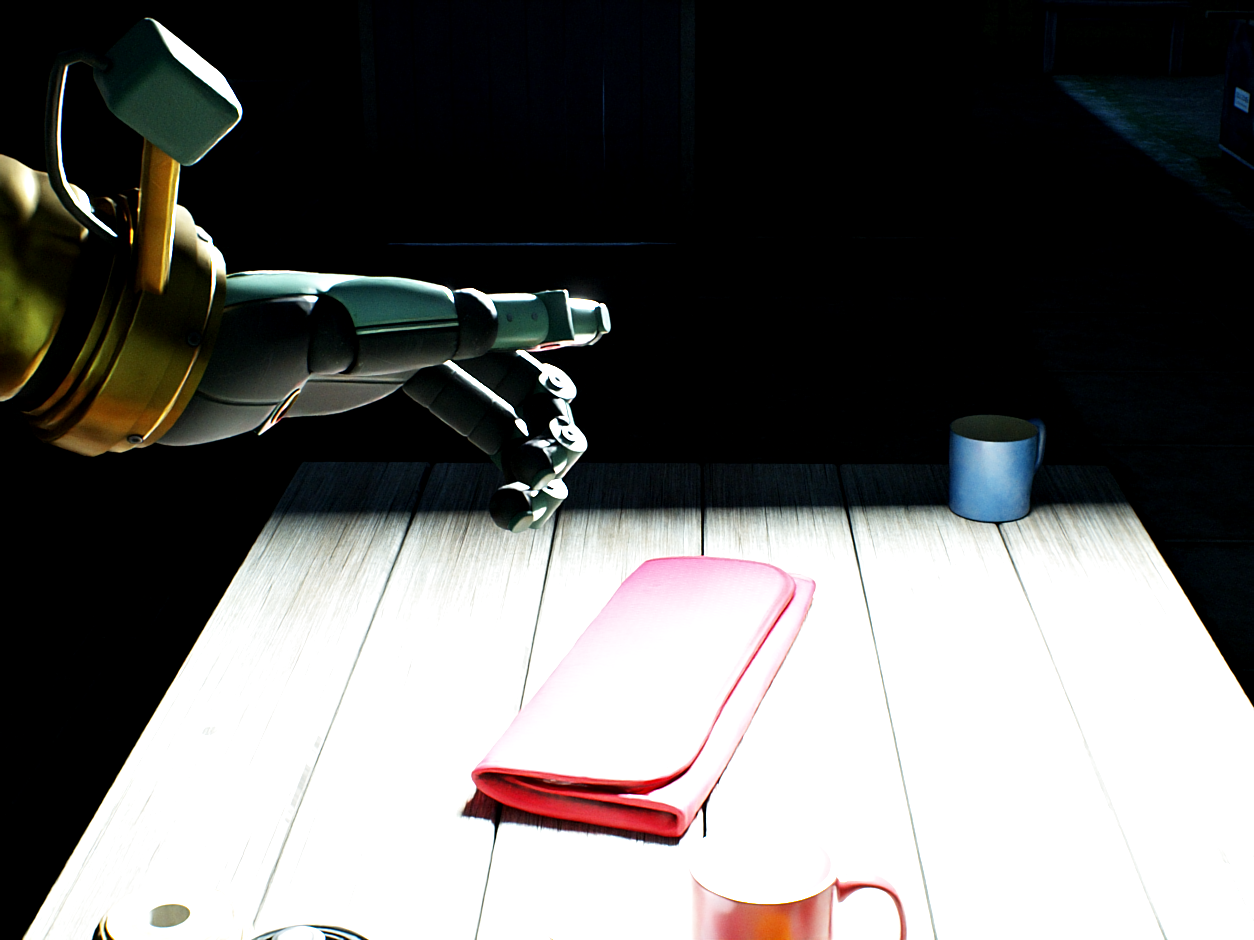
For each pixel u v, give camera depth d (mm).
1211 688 1412
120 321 429
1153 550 1673
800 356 5050
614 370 4936
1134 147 8092
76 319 428
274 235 3842
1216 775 1285
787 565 1645
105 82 380
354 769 1302
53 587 3591
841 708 1386
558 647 1489
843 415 4566
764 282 5825
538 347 517
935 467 1885
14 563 3705
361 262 6115
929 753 1320
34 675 3224
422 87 6161
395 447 4360
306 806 1254
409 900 1146
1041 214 6768
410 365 487
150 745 1335
